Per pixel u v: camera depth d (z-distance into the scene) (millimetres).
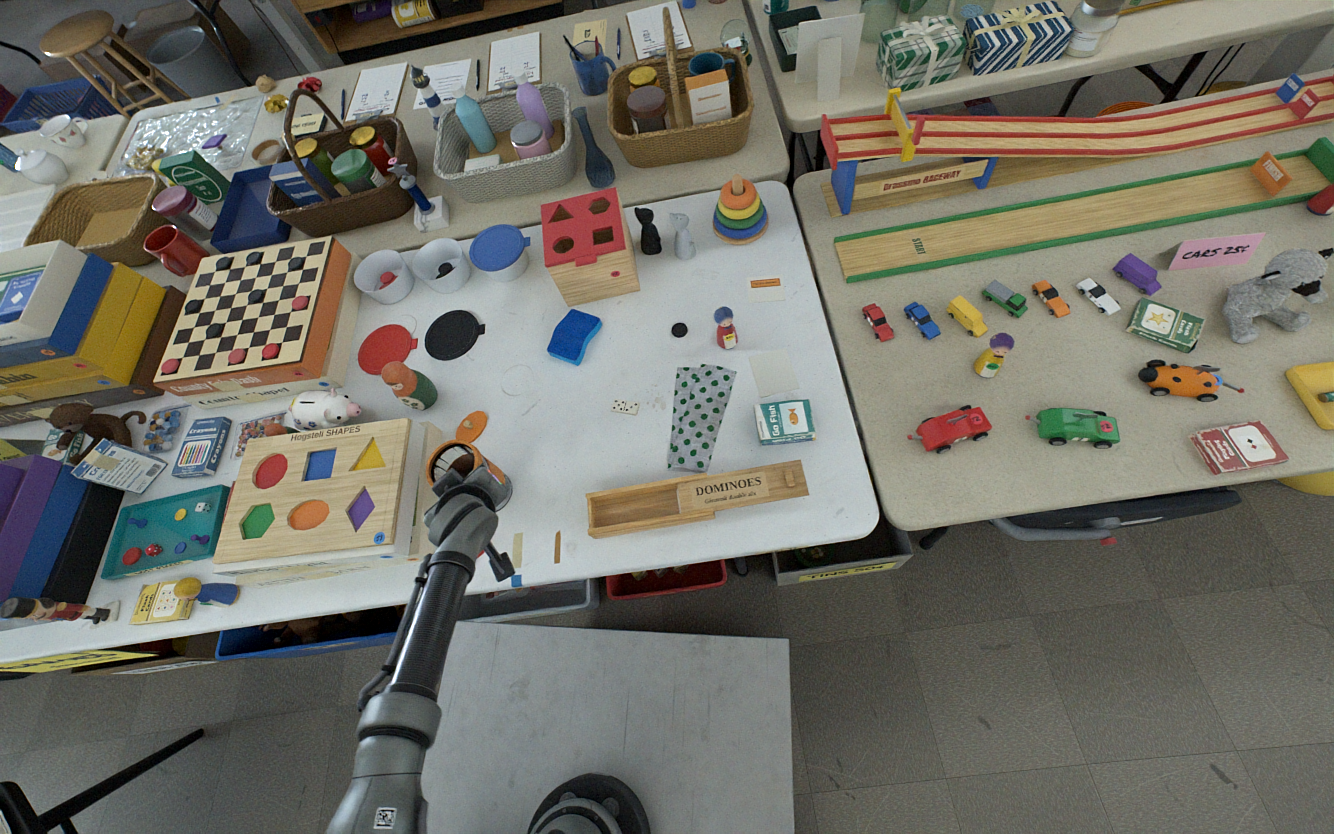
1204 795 1256
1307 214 1040
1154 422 915
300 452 1006
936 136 1097
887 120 1107
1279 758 1267
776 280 1143
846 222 1186
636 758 871
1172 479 873
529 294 1223
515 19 2970
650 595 1547
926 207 1173
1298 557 1428
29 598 927
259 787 1541
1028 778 1310
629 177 1337
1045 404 954
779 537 921
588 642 956
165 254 1338
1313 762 1256
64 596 1020
